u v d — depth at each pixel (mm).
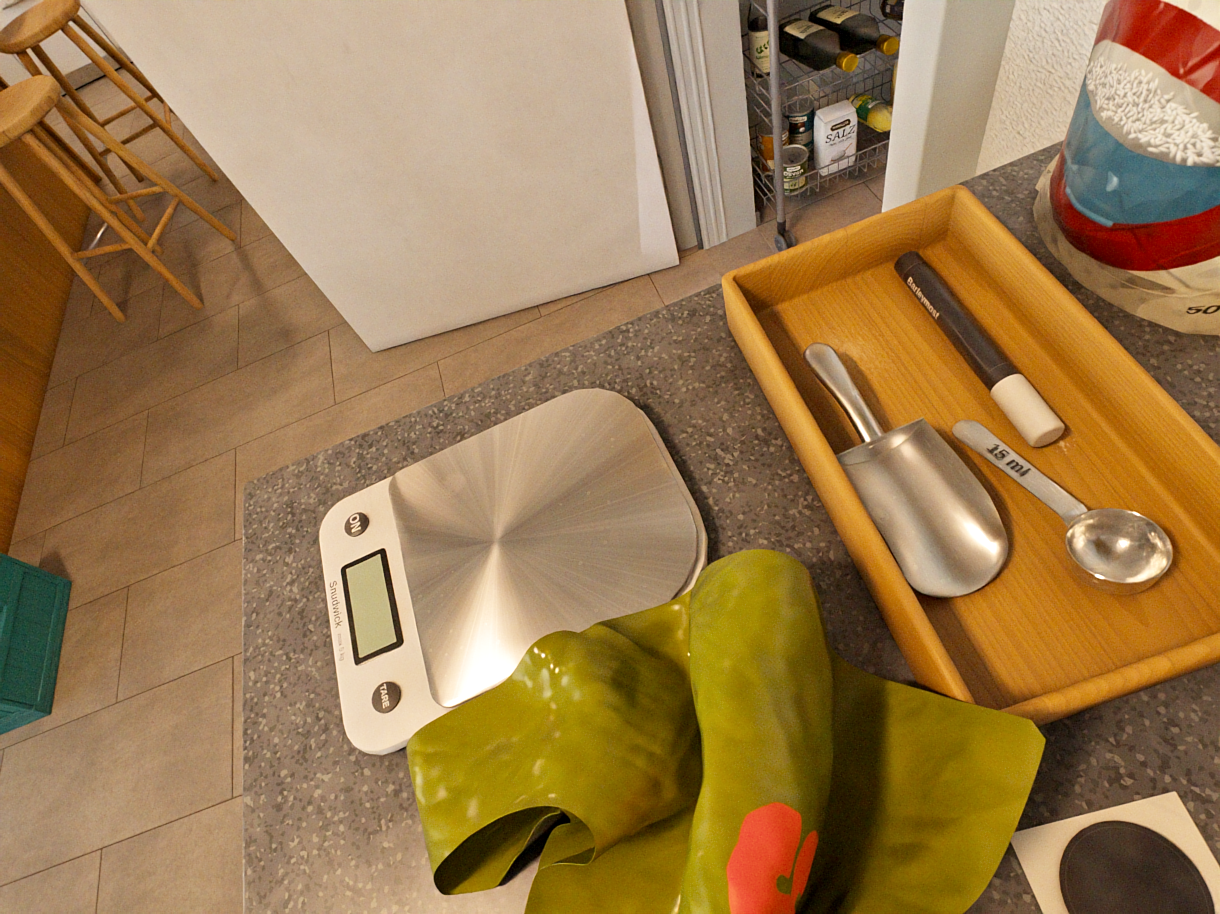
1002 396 340
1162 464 306
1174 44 274
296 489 459
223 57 1197
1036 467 333
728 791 215
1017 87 502
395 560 391
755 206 1788
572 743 269
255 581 428
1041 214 404
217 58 1197
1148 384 300
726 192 1632
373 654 363
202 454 1845
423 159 1410
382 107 1309
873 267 419
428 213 1520
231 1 1126
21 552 1835
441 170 1436
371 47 1216
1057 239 387
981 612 306
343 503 423
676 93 1400
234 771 1347
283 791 353
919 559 320
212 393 1967
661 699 294
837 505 325
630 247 1671
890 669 309
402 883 315
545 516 374
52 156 1813
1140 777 265
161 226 2105
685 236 1737
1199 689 275
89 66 3513
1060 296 335
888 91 1778
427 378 1772
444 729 308
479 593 360
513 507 383
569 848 289
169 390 2028
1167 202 308
